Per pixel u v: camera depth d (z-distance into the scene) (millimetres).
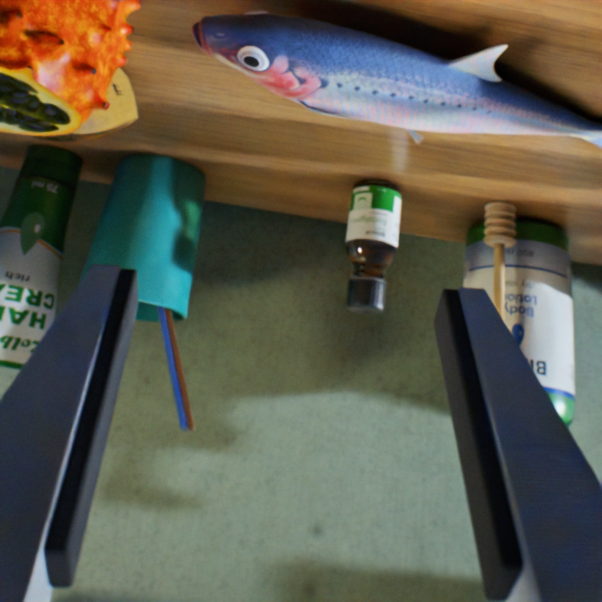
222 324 558
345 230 602
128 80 399
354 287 463
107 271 88
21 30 241
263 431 530
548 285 496
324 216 572
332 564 499
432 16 320
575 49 329
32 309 482
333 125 428
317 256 590
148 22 354
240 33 296
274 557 497
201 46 302
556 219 515
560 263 508
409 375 559
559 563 64
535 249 505
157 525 496
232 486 512
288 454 525
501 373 81
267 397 540
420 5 314
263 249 587
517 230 512
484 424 76
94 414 73
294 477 519
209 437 523
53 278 492
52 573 64
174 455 516
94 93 267
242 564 493
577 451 74
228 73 389
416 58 315
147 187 490
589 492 70
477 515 72
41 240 489
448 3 311
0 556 60
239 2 330
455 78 325
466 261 532
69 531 63
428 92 325
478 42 333
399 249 601
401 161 461
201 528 499
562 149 418
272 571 493
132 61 391
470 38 331
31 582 59
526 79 356
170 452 516
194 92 414
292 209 567
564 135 378
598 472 546
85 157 525
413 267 596
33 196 495
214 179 531
